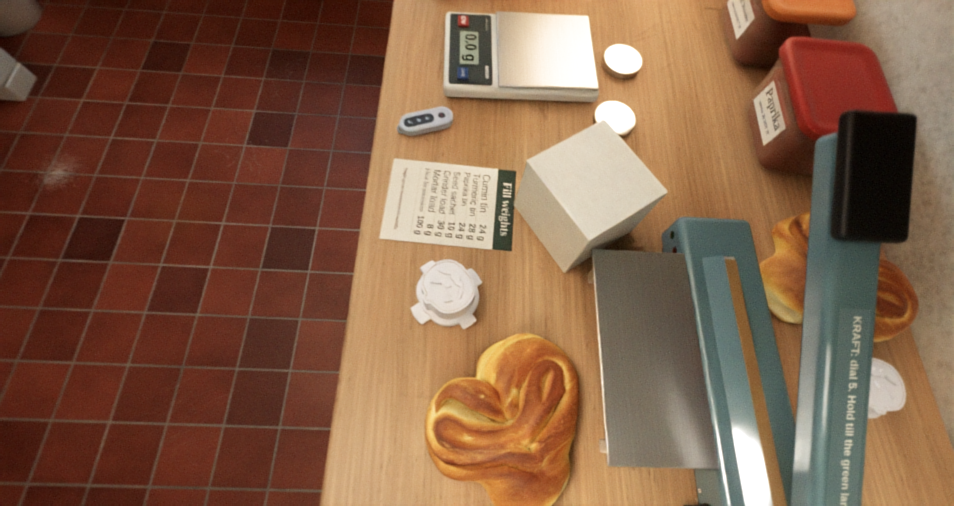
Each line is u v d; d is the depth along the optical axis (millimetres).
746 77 614
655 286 429
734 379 395
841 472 298
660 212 523
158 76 1649
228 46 1724
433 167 526
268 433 1214
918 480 427
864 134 280
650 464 368
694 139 568
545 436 380
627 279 430
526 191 465
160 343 1286
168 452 1181
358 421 416
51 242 1381
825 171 302
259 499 1153
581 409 433
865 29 566
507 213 509
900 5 522
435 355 444
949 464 434
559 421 386
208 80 1656
